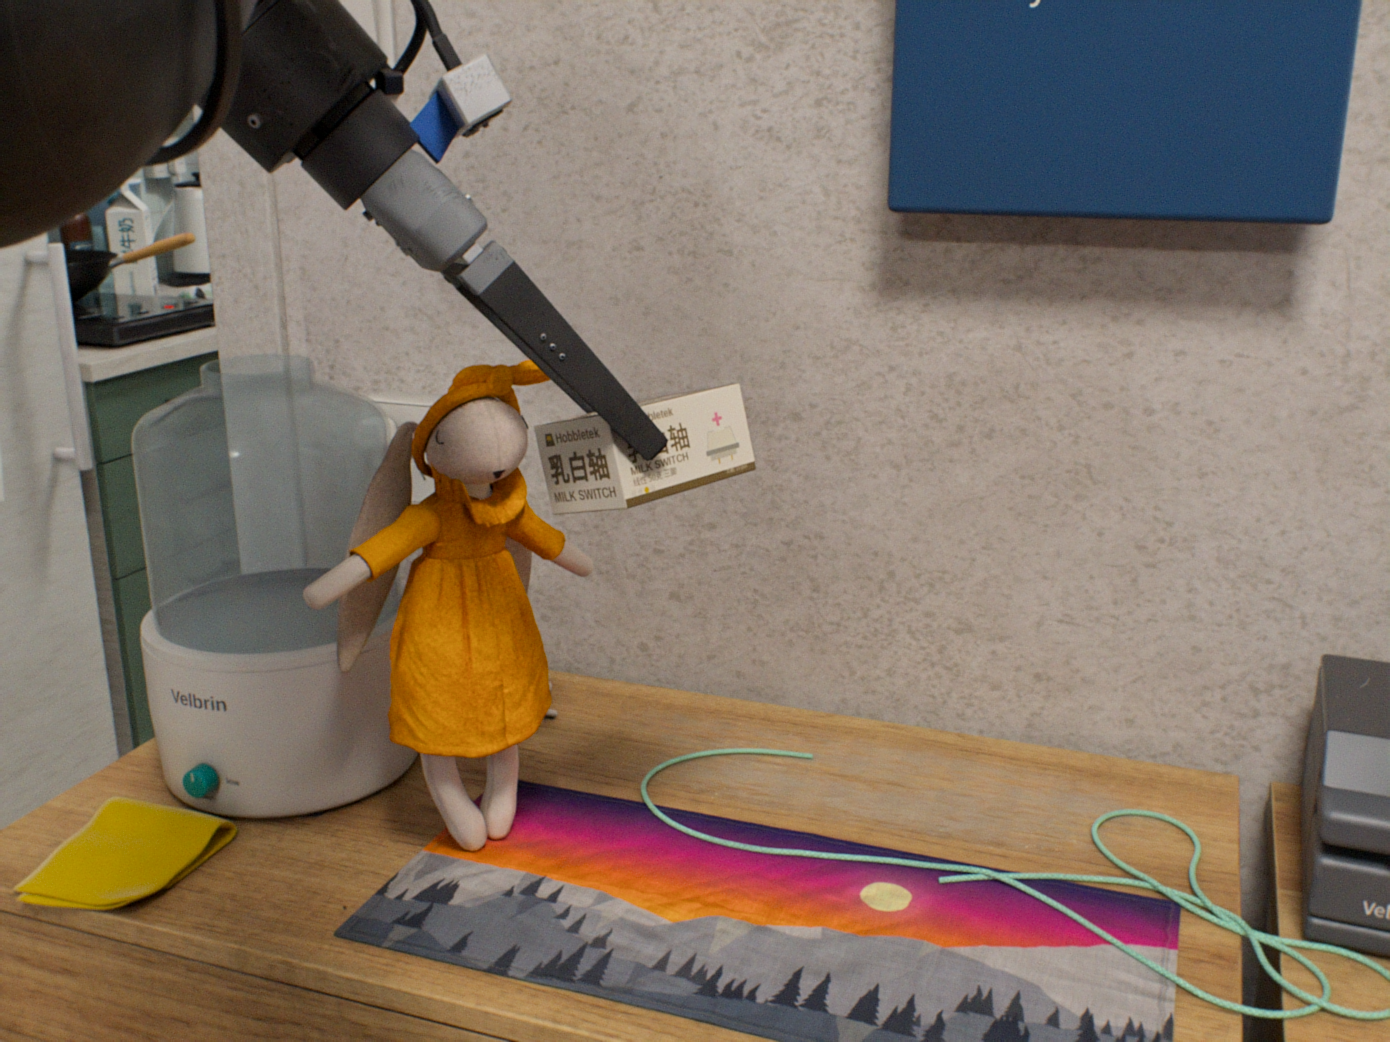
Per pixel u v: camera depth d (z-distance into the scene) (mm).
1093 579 987
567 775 974
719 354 1038
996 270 950
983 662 1033
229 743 888
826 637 1073
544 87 1028
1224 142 827
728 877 846
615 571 1122
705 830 900
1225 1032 708
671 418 708
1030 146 866
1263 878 1004
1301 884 840
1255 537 940
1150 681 993
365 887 838
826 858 865
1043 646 1013
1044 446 972
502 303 638
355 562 763
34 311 2069
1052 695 1022
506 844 883
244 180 1126
